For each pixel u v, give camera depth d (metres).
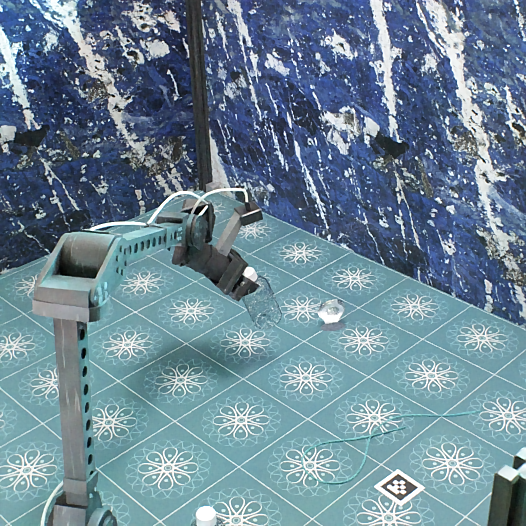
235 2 2.233
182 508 1.533
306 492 1.558
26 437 1.699
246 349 1.923
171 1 2.294
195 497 1.555
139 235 1.375
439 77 1.875
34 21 2.041
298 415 1.734
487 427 1.690
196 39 2.358
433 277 2.104
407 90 1.949
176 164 2.502
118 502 1.549
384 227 2.158
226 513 1.521
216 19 2.308
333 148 2.180
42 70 2.100
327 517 1.508
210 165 2.556
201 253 1.675
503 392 1.777
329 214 2.281
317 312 2.038
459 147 1.906
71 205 2.295
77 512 1.247
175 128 2.454
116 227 2.414
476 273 2.005
